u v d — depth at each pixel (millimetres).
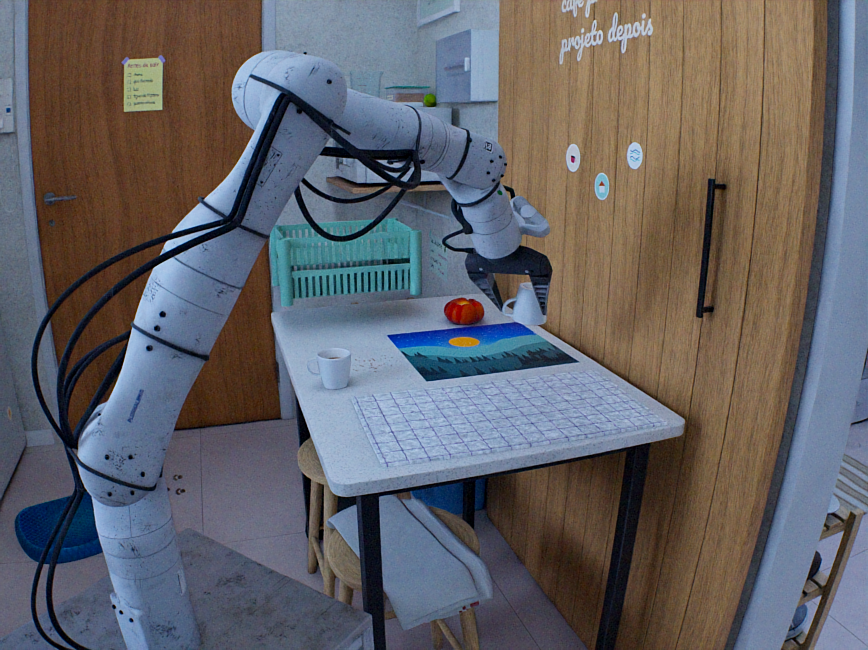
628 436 1038
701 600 1110
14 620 1522
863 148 816
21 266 2306
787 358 904
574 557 1577
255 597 871
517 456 979
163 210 2439
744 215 948
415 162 738
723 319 1020
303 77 599
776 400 922
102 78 2209
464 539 1290
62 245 2342
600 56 1257
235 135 2444
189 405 2699
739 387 997
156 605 701
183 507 2160
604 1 1210
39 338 522
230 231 618
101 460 619
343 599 1372
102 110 2247
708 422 1076
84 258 2387
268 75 605
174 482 2314
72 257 2369
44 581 1704
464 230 979
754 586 1066
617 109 1230
